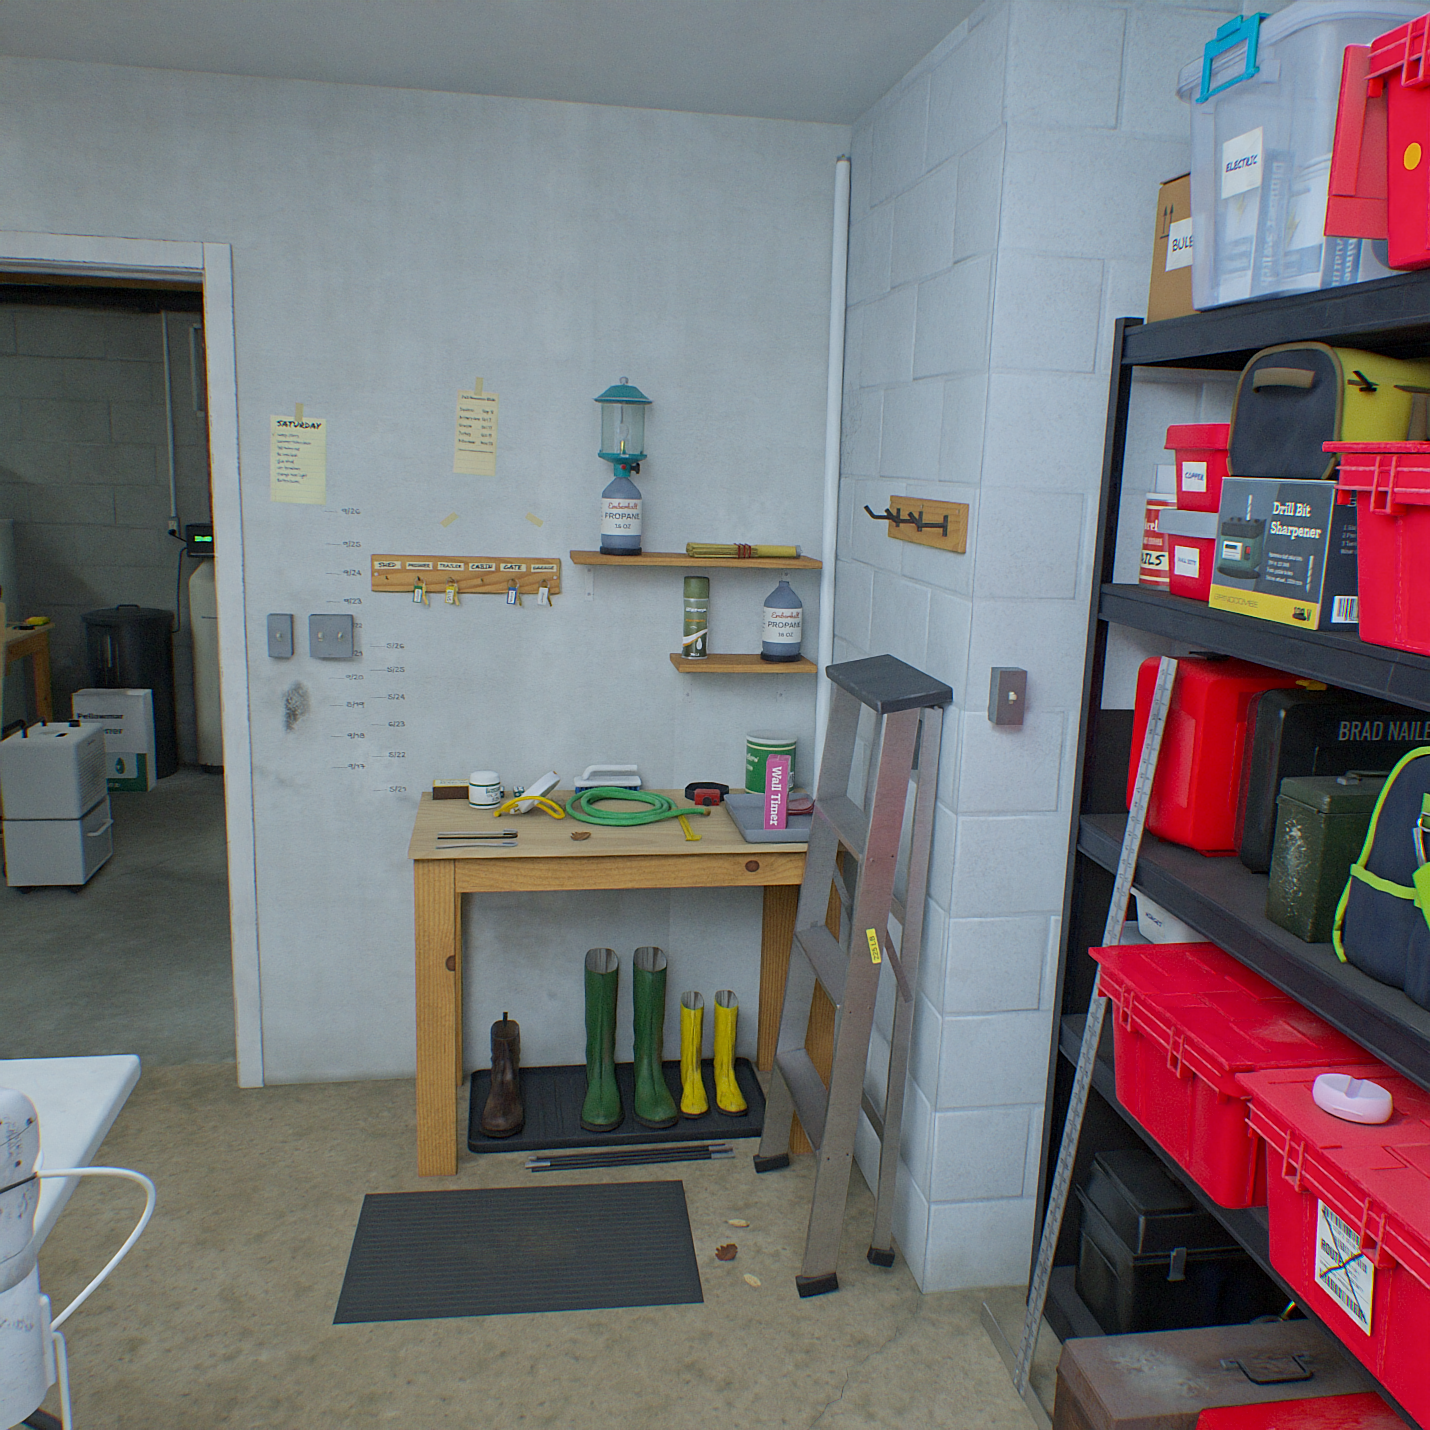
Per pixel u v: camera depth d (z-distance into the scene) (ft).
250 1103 10.710
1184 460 6.726
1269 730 6.482
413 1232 9.013
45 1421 6.092
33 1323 3.995
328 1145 10.111
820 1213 8.408
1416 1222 4.486
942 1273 8.539
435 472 10.254
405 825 10.779
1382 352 7.236
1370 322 5.146
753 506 10.746
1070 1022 7.937
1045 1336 8.180
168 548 21.223
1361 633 5.173
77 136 9.357
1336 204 5.000
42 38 8.754
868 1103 9.064
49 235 9.420
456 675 10.603
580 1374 7.698
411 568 10.318
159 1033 11.910
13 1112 3.833
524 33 8.291
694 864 9.593
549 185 9.973
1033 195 7.221
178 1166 9.746
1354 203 5.012
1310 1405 5.915
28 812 15.085
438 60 8.935
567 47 8.547
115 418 20.694
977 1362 7.921
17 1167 3.867
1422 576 4.812
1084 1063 7.321
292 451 10.036
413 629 10.469
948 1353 7.992
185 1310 8.140
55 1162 5.406
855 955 8.153
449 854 9.154
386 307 9.947
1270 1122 5.337
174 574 21.320
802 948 9.213
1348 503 5.147
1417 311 4.884
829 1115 8.304
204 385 20.689
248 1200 9.342
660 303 10.291
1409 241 4.753
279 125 9.568
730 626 10.917
